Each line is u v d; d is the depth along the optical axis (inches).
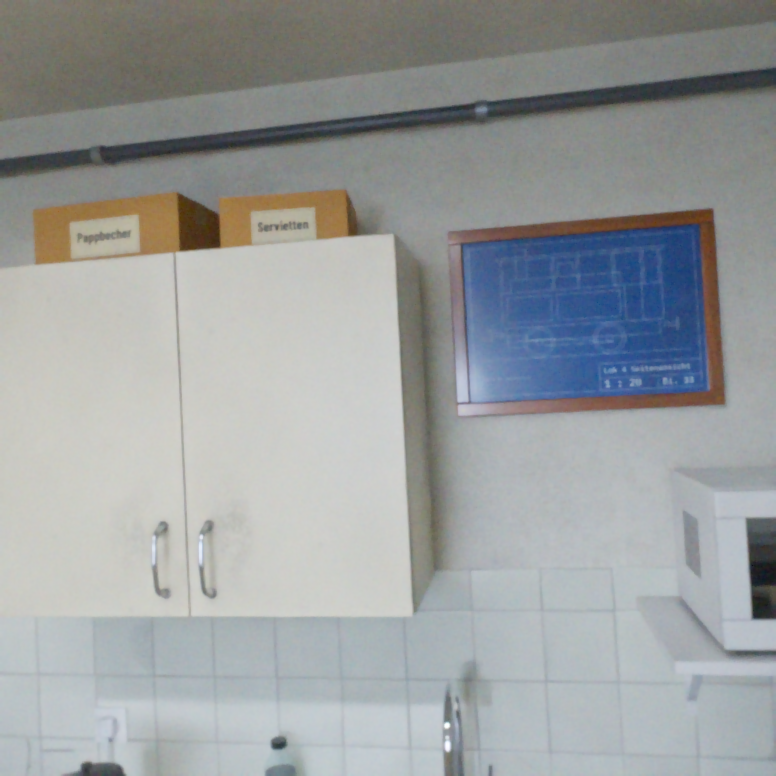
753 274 61.31
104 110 71.65
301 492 54.04
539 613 63.57
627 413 62.85
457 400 64.40
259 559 54.50
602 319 62.83
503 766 63.89
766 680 60.40
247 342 54.94
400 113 63.56
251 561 54.61
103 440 56.80
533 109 61.86
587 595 62.92
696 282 61.58
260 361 54.74
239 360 55.02
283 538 54.22
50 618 71.46
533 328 63.81
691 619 55.21
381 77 67.00
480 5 56.55
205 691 68.64
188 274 55.83
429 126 66.17
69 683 71.01
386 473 52.98
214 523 55.15
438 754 64.86
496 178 65.07
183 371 55.77
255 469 54.67
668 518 62.14
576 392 63.10
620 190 63.25
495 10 57.38
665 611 57.54
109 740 69.26
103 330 56.95
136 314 56.50
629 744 62.13
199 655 68.80
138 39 59.09
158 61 62.92
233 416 55.03
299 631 67.19
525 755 63.59
